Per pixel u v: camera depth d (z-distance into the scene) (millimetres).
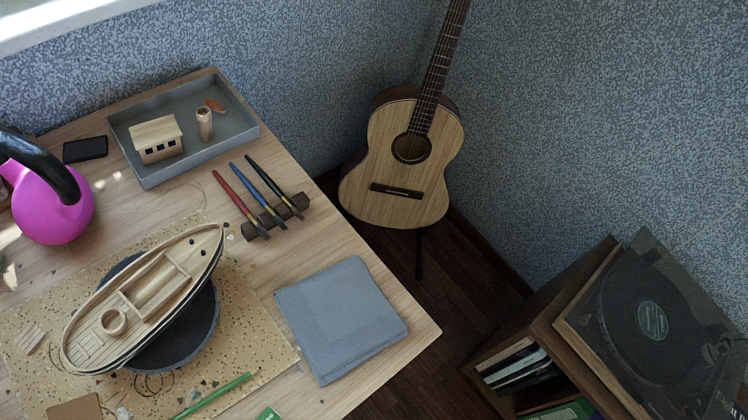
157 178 667
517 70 1162
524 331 944
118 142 671
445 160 1267
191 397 522
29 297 536
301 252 672
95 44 653
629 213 1092
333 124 1406
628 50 893
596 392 853
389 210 1411
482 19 1164
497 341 1116
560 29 1002
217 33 825
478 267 1620
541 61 1090
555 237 1344
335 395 567
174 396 517
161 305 513
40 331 508
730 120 779
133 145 708
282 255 662
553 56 1054
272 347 581
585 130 1087
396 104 1145
